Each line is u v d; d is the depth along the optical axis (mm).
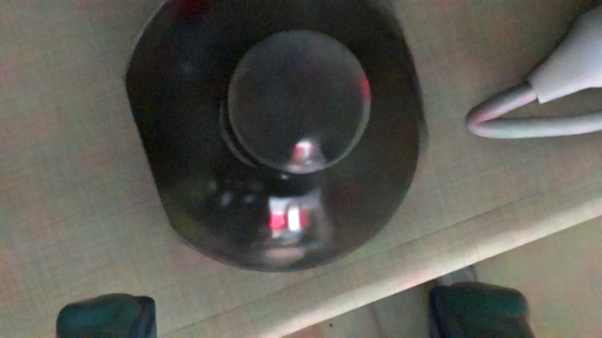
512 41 451
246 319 443
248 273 443
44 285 438
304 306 445
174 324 441
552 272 1009
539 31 452
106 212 440
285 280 444
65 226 439
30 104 438
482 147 450
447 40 449
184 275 442
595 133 453
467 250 450
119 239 440
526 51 452
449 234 449
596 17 440
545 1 452
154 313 225
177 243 441
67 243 439
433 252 449
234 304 443
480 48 450
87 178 439
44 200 438
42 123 438
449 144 449
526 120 442
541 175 452
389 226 447
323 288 445
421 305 1379
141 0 441
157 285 441
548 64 441
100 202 440
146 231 441
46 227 438
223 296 443
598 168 453
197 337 442
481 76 450
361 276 446
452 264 450
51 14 439
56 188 438
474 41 450
